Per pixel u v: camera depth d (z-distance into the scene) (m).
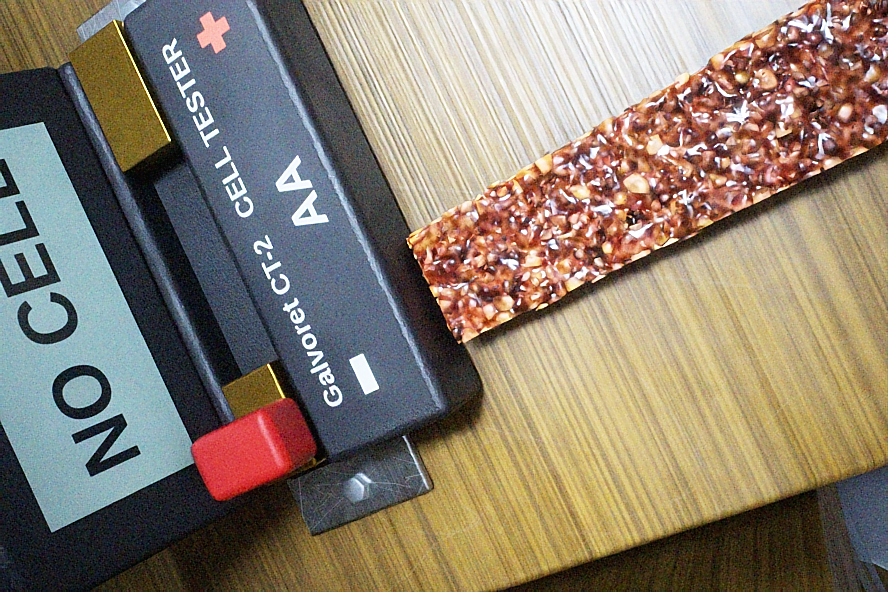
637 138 0.184
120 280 0.209
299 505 0.237
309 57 0.205
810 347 0.188
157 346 0.210
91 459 0.194
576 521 0.213
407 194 0.216
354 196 0.195
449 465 0.223
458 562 0.226
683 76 0.178
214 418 0.213
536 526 0.217
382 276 0.194
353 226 0.194
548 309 0.207
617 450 0.206
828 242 0.183
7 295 0.193
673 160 0.181
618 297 0.201
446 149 0.210
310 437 0.200
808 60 0.170
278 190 0.199
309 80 0.200
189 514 0.203
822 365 0.187
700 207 0.181
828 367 0.187
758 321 0.191
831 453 0.189
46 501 0.186
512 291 0.200
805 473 0.192
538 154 0.203
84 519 0.190
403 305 0.194
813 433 0.190
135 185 0.217
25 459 0.186
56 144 0.210
